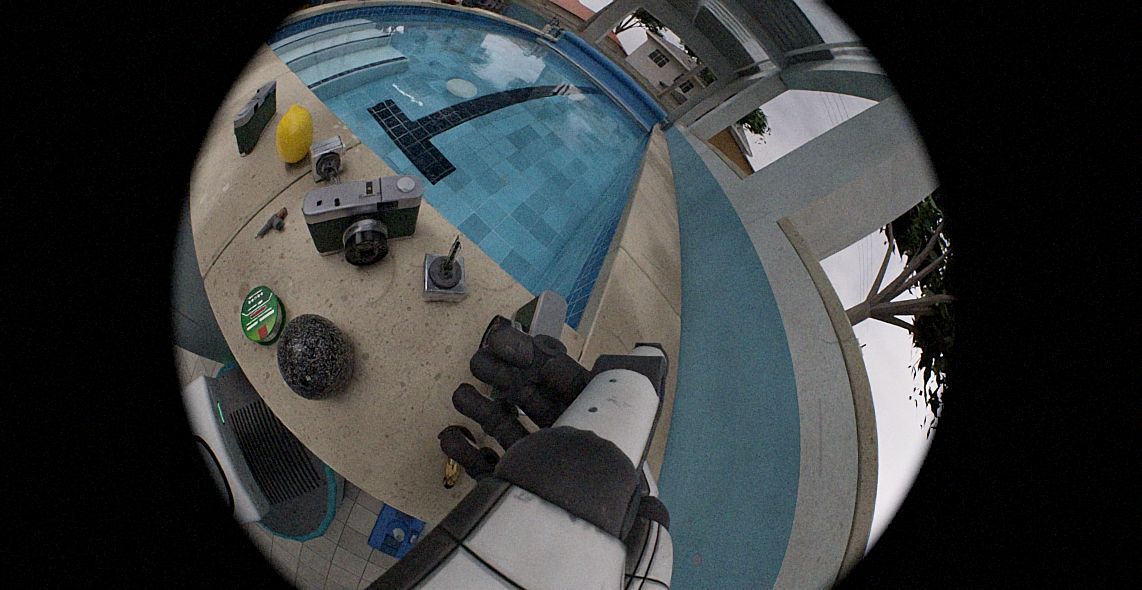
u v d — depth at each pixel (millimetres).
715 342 444
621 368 75
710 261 619
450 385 199
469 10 888
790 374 258
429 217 240
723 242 616
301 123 87
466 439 119
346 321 152
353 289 164
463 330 227
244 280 73
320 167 134
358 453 119
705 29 1798
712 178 928
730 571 107
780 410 239
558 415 117
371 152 203
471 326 234
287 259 117
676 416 403
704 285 583
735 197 687
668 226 785
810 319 270
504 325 124
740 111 1594
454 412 191
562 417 53
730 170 827
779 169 532
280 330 100
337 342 110
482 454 117
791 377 254
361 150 193
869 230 256
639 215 631
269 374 81
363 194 135
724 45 1811
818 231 393
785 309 332
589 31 2810
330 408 117
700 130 2010
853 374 147
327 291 145
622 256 476
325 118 151
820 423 165
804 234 428
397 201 157
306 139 108
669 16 1967
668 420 392
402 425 156
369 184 140
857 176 209
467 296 242
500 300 267
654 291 516
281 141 77
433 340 204
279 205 109
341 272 159
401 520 491
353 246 138
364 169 194
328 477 306
